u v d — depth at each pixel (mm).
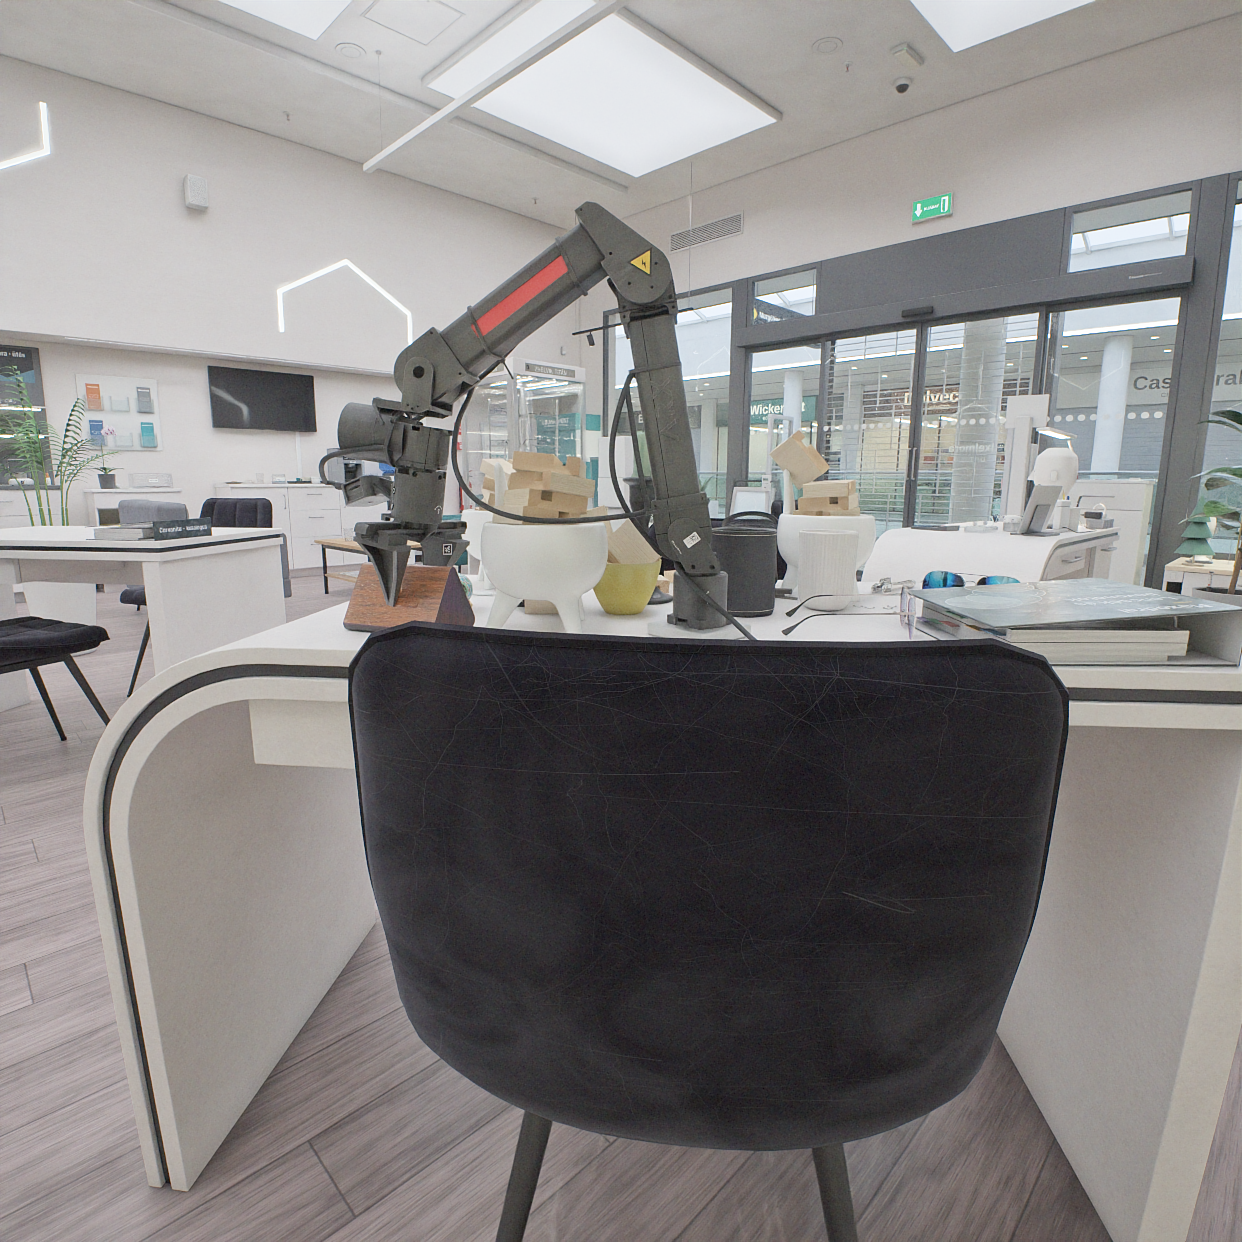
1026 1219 861
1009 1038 1128
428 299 7400
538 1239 843
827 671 342
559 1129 997
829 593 941
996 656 345
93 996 1235
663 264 690
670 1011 421
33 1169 906
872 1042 425
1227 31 4307
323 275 6607
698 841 374
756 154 6493
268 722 769
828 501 1034
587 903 398
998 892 383
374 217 6868
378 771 404
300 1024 1173
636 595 906
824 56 4934
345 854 1333
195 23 4436
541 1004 439
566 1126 1002
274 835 1092
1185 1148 756
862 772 352
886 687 339
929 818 361
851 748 348
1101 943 891
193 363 6286
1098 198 4946
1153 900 795
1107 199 4885
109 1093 1033
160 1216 854
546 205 7770
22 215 5003
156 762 798
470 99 4204
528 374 4208
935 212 5713
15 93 4861
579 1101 475
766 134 6106
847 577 941
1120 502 4708
